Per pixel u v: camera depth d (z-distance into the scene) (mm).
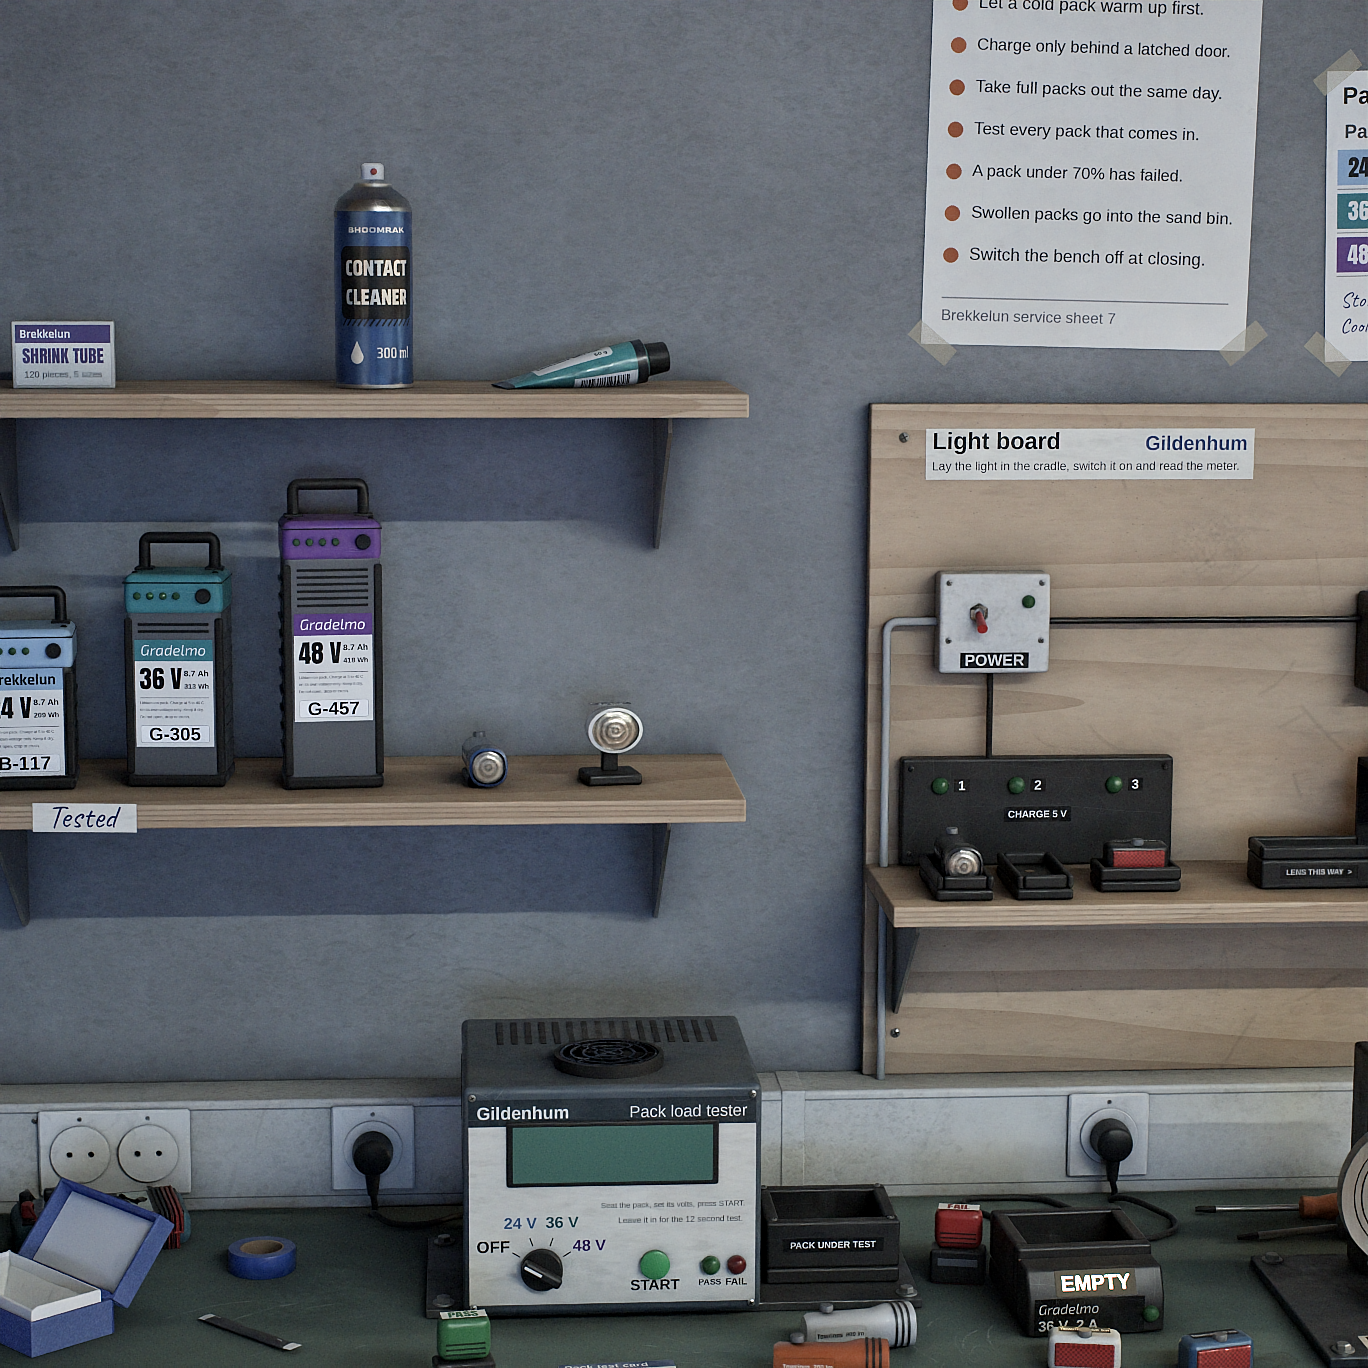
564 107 2690
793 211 2718
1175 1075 2820
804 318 2733
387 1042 2801
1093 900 2637
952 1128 2778
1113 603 2769
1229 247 2751
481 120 2687
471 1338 2285
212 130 2671
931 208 2726
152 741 2595
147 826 2524
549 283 2712
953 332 2743
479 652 2755
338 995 2791
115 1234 2486
